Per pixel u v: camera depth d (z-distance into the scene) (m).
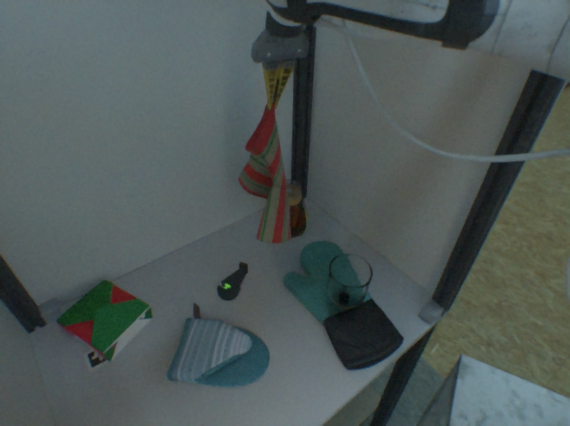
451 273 0.844
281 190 0.811
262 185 0.867
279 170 0.784
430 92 0.740
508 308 1.968
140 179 0.881
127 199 0.887
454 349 1.789
